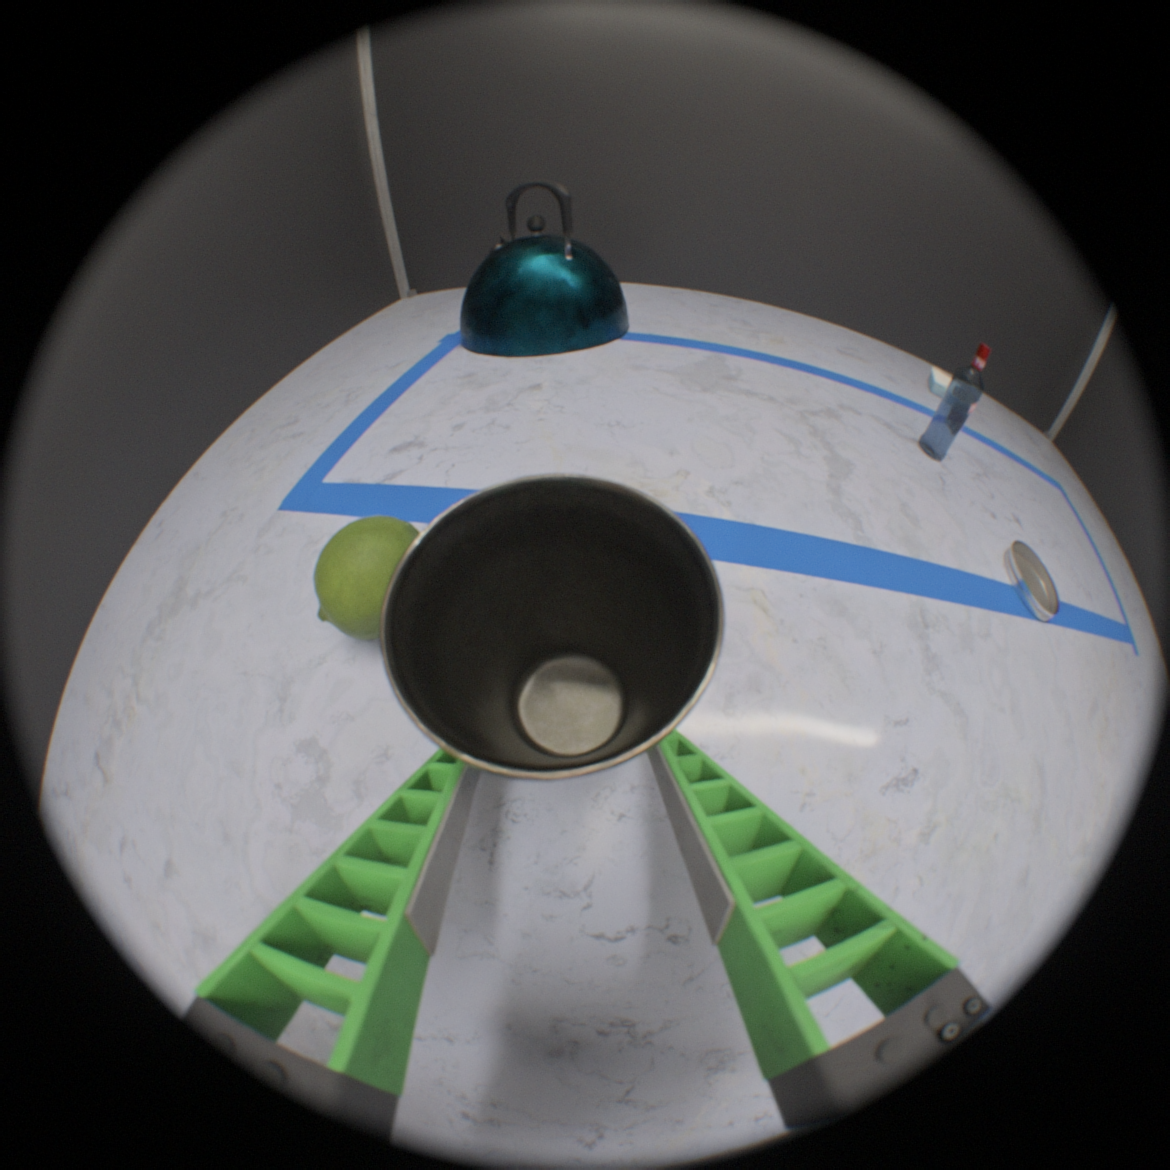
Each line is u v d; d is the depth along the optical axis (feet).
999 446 1.166
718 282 1.954
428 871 0.188
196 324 0.865
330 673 0.602
